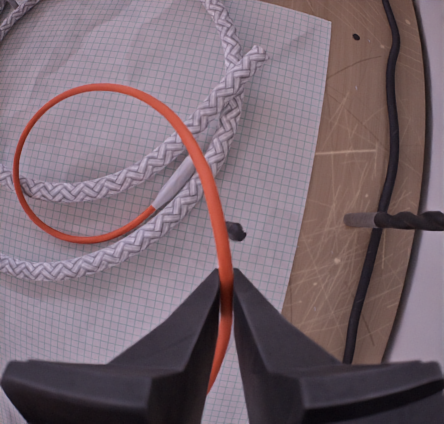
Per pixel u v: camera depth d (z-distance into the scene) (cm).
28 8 20.6
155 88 21.9
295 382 5.1
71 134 21.6
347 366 6.3
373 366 5.4
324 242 22.5
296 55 22.4
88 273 20.7
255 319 8.9
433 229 12.9
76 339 21.6
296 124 22.4
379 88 22.8
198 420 8.9
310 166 22.4
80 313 21.6
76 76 21.6
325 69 22.5
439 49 21.5
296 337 8.1
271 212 22.3
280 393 5.9
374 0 22.9
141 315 21.8
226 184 22.1
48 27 21.4
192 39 22.0
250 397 8.9
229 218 22.1
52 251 21.5
